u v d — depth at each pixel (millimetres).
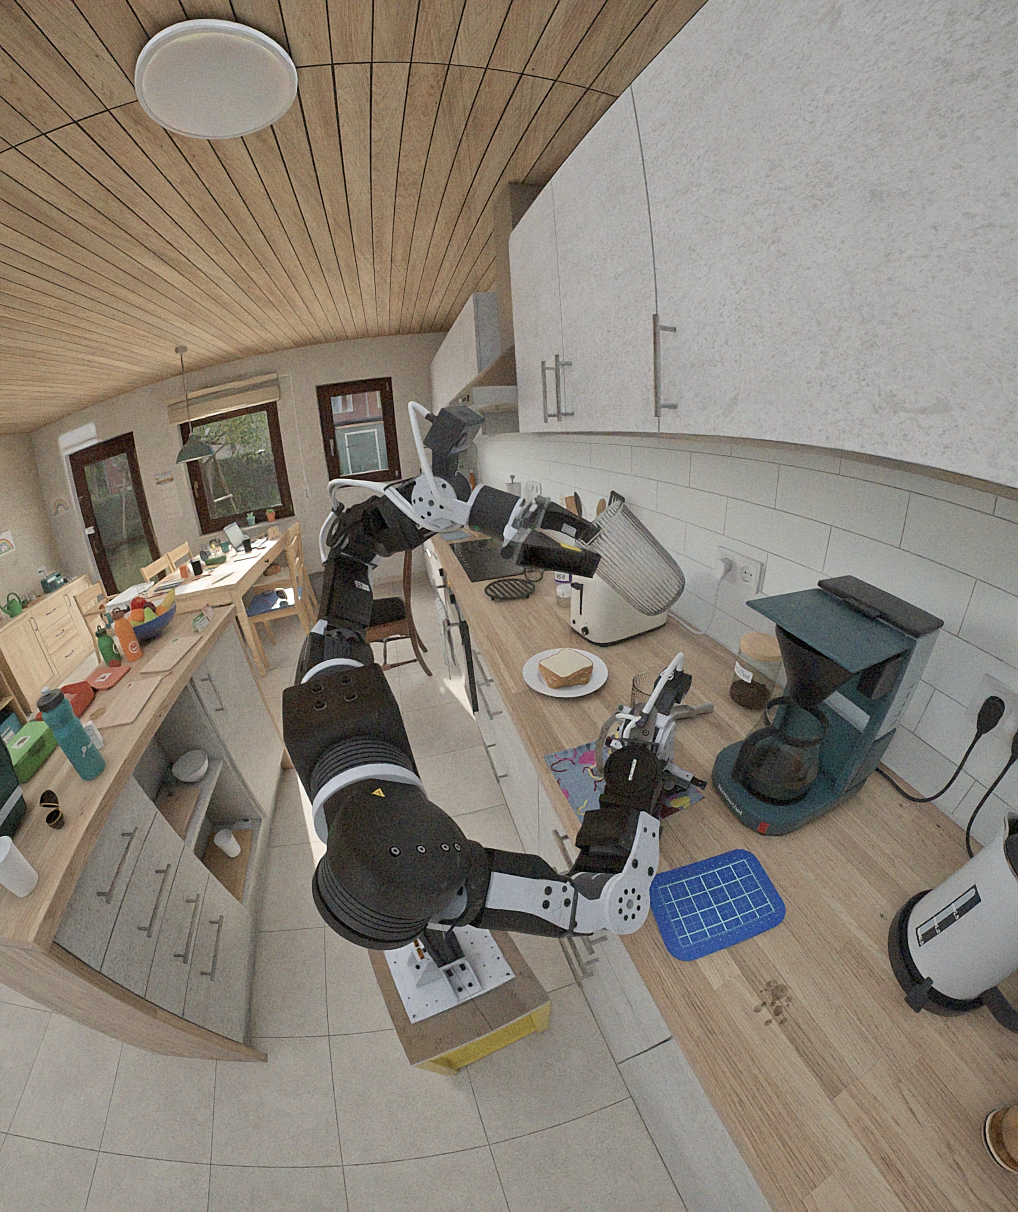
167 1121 334
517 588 1394
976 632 368
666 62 262
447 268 1916
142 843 615
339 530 558
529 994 599
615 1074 630
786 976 289
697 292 454
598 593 977
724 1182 174
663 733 441
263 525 3518
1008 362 136
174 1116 355
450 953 597
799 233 271
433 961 583
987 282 124
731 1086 195
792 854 441
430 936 541
